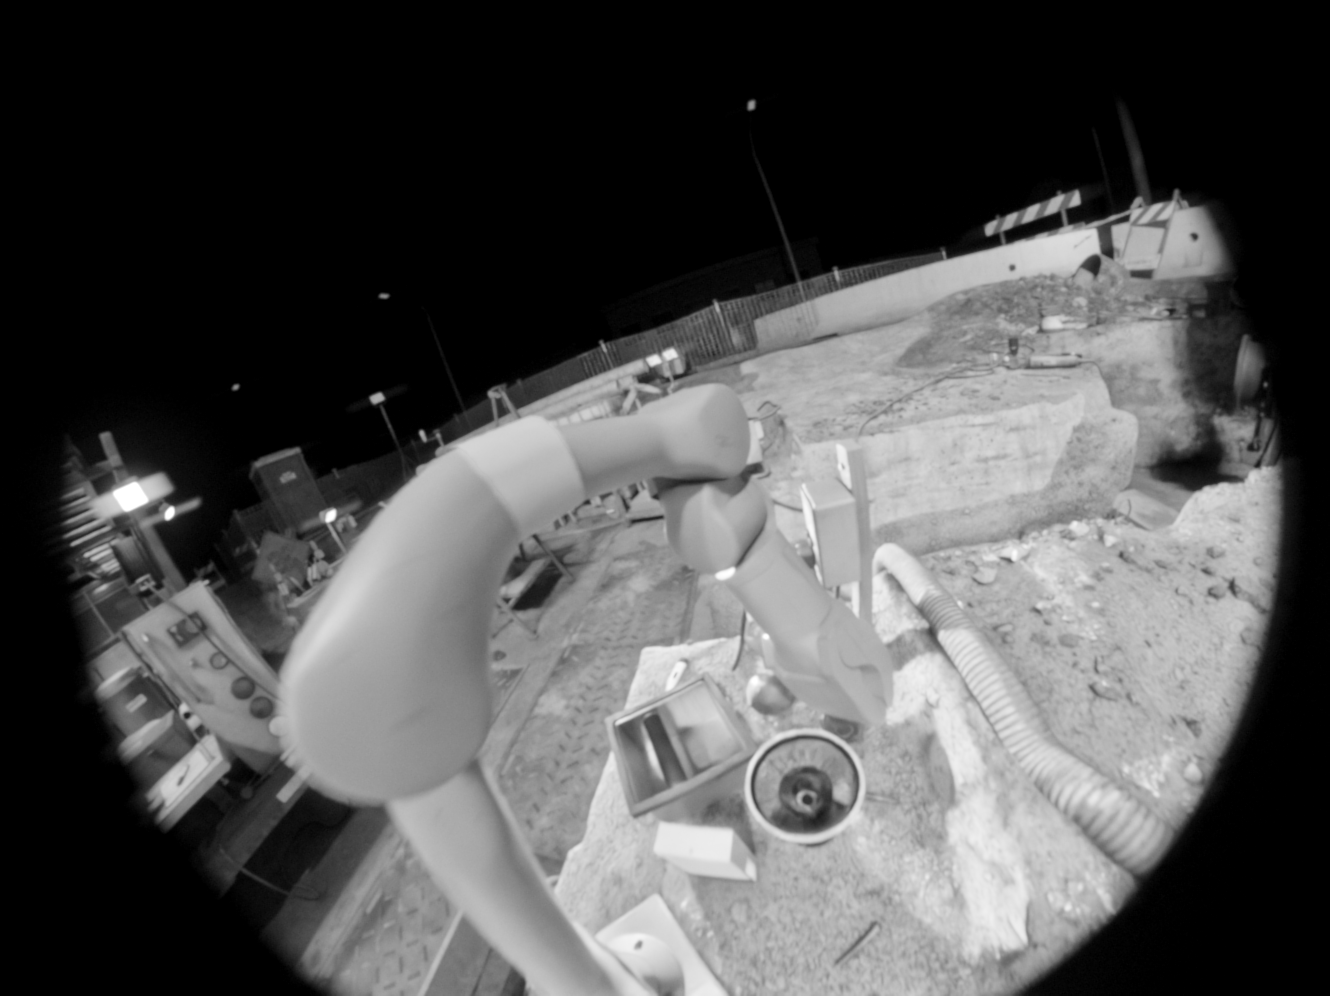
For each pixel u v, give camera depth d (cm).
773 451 168.5
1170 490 103.1
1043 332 151.6
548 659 198.7
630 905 24.4
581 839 89.5
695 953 18.2
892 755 31.9
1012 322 186.9
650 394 539.0
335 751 5.3
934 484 108.2
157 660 50.2
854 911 18.4
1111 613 20.8
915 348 263.2
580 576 295.7
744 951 17.9
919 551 114.0
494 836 9.6
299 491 530.7
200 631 67.6
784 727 42.3
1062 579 28.2
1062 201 226.7
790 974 14.8
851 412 129.5
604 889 26.5
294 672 5.3
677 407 19.8
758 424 200.1
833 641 22.6
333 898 59.4
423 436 182.7
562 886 27.3
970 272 330.2
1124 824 7.5
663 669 61.2
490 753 135.5
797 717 43.0
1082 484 82.8
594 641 203.2
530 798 108.9
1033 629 25.7
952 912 14.1
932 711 29.7
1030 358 114.2
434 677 7.7
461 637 8.7
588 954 11.7
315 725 5.1
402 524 8.4
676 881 26.4
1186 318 82.1
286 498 514.3
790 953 16.6
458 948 38.1
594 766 119.9
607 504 398.2
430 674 7.6
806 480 121.5
